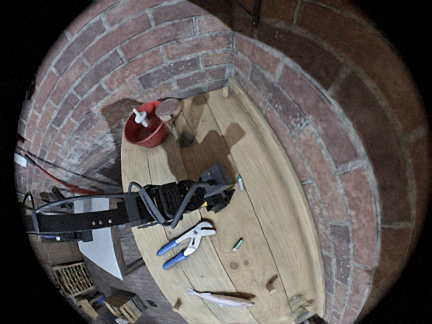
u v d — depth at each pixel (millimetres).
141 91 350
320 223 234
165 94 424
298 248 287
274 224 320
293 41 115
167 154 394
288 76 187
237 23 191
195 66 355
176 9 110
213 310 208
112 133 440
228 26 218
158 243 301
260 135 411
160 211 189
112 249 259
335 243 171
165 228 318
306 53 112
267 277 259
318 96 148
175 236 311
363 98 66
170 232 315
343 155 140
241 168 375
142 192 181
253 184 359
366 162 94
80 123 253
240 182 352
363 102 69
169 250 295
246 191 361
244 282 257
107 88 240
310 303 170
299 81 169
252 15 120
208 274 270
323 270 197
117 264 238
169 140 411
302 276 243
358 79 58
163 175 371
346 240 136
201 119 436
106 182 811
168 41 216
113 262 237
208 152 393
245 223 324
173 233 314
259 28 152
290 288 230
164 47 231
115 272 219
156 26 144
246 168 375
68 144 257
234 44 287
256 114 372
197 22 181
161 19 127
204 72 398
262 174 368
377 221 65
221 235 314
